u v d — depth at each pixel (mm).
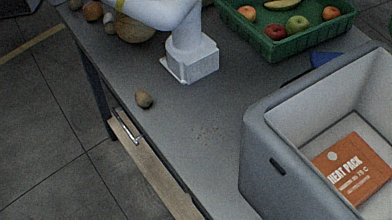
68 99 2033
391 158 933
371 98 911
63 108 2002
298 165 627
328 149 896
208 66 1018
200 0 860
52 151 1874
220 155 934
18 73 2108
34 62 2155
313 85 711
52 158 1856
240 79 1047
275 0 1214
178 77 1020
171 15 773
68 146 1895
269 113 678
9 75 2098
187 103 996
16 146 1870
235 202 883
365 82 891
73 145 1900
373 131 965
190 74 992
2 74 2100
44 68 2134
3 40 2251
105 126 1840
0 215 1689
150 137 941
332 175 865
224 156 933
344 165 880
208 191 889
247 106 1007
